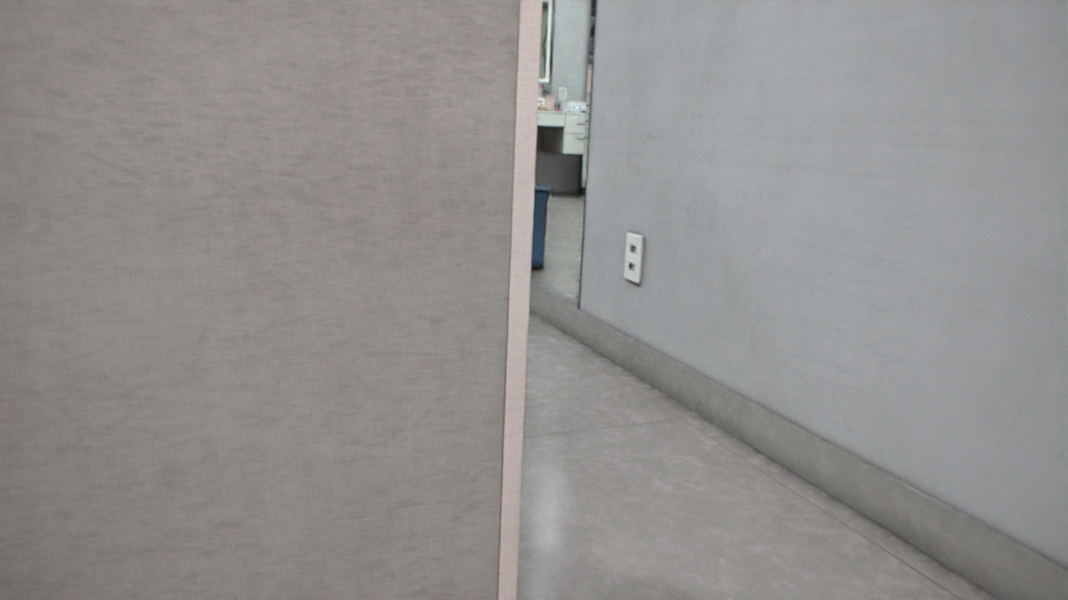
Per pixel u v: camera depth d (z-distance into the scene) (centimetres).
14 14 54.9
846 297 136.3
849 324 135.9
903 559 119.8
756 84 155.9
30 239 58.4
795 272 148.0
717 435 166.3
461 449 75.9
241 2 60.2
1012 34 105.9
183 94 60.1
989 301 111.0
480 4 67.1
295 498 70.7
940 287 118.5
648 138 195.1
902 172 124.0
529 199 72.8
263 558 70.8
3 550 62.4
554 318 251.1
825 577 114.0
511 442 77.8
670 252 188.1
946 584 113.4
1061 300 101.4
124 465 64.5
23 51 55.6
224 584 70.0
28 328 59.6
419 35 65.7
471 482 77.1
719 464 151.7
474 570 79.5
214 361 65.4
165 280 62.5
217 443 67.0
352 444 71.6
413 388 72.6
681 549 120.0
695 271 178.7
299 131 63.9
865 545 123.5
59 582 64.6
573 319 237.9
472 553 79.0
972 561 114.0
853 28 132.0
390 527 74.9
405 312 70.7
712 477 145.8
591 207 225.9
